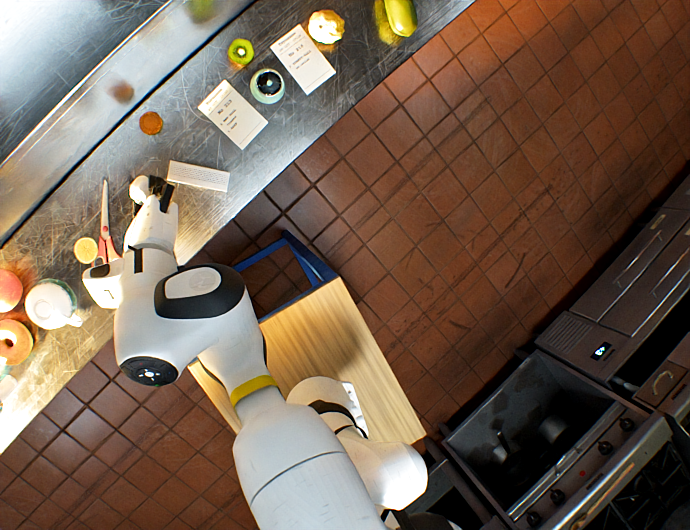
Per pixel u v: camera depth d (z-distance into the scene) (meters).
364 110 1.889
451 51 1.914
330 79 0.962
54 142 0.674
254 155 0.962
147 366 0.547
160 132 0.912
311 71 0.949
